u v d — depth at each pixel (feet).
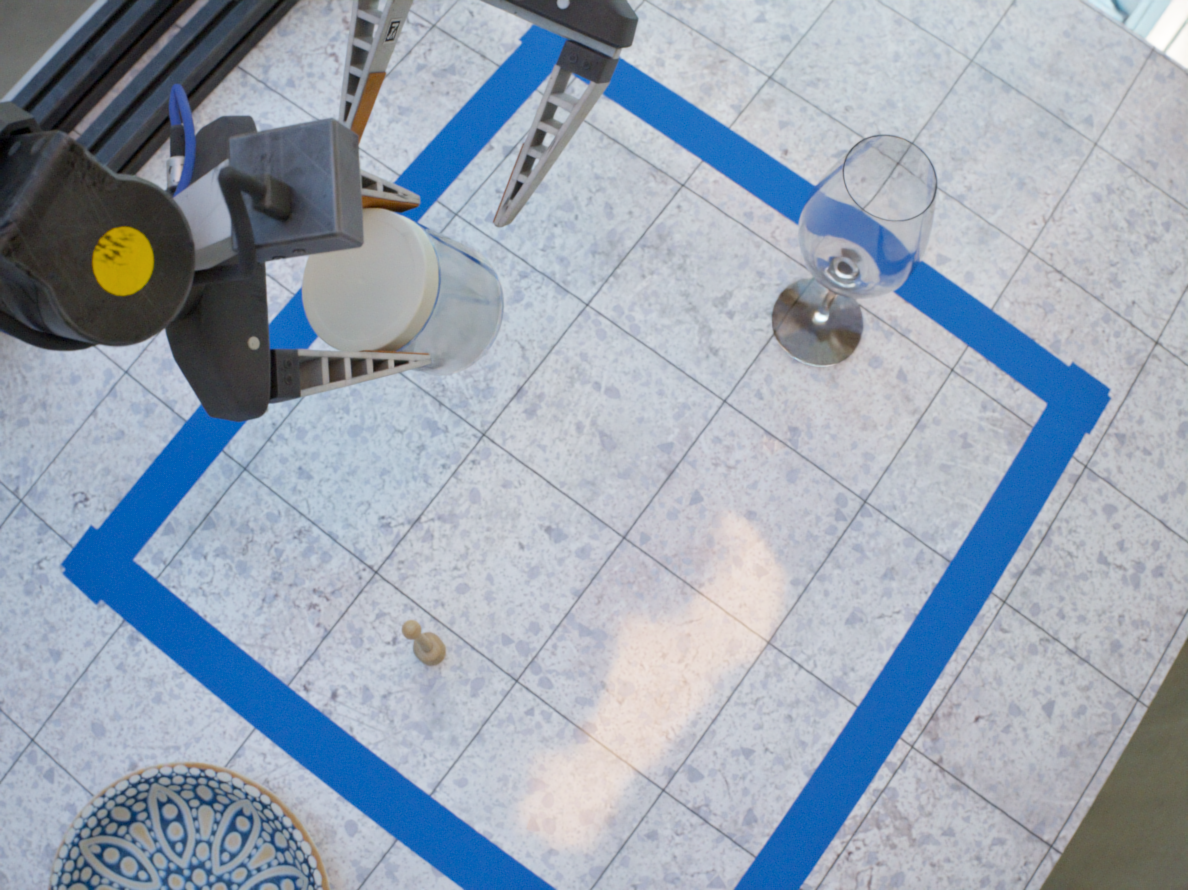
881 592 2.838
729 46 3.239
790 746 2.740
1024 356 3.003
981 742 2.743
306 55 3.221
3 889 2.619
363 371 1.902
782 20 3.266
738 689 2.775
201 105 3.178
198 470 2.901
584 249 3.068
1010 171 3.148
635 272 3.052
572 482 2.904
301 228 1.360
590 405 2.956
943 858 2.670
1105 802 3.734
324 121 1.358
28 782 2.690
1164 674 2.786
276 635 2.796
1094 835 3.630
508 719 2.751
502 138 3.153
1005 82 3.225
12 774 2.694
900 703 2.767
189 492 2.887
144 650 2.781
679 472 2.913
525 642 2.800
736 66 3.222
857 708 2.763
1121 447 2.941
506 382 2.970
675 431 2.940
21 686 2.751
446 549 2.857
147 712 2.742
